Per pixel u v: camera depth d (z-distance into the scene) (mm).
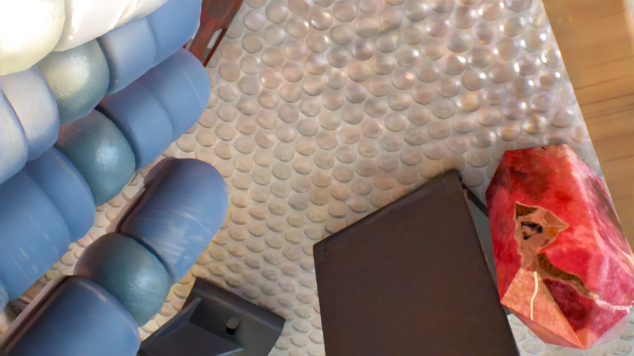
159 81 92
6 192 75
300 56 270
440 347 232
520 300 214
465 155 274
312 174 293
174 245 92
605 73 248
